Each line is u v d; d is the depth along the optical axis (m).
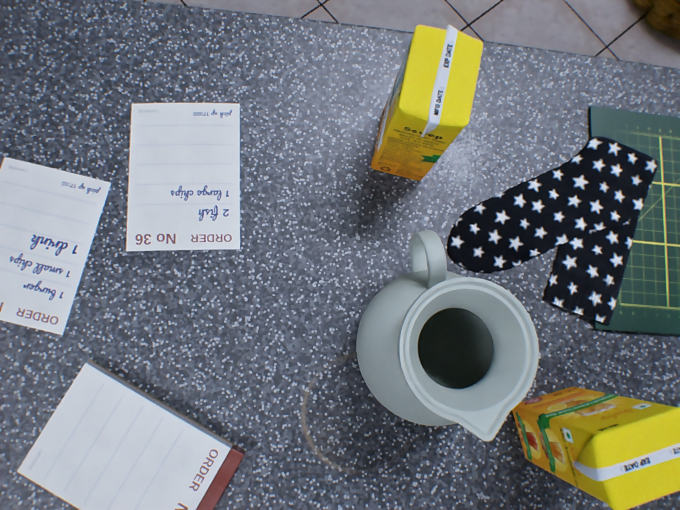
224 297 0.342
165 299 0.339
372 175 0.366
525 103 0.387
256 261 0.348
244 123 0.364
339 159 0.366
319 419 0.335
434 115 0.263
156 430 0.314
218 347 0.337
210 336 0.337
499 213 0.367
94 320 0.332
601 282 0.362
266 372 0.337
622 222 0.369
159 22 0.371
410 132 0.293
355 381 0.341
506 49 0.393
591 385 0.355
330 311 0.347
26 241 0.335
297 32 0.379
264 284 0.346
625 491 0.242
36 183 0.342
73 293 0.333
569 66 0.396
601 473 0.242
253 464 0.326
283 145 0.364
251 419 0.331
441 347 0.343
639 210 0.372
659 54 1.429
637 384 0.358
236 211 0.352
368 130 0.371
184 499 0.309
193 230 0.347
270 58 0.374
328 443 0.333
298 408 0.335
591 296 0.360
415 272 0.313
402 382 0.277
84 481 0.305
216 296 0.342
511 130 0.382
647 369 0.361
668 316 0.365
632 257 0.370
